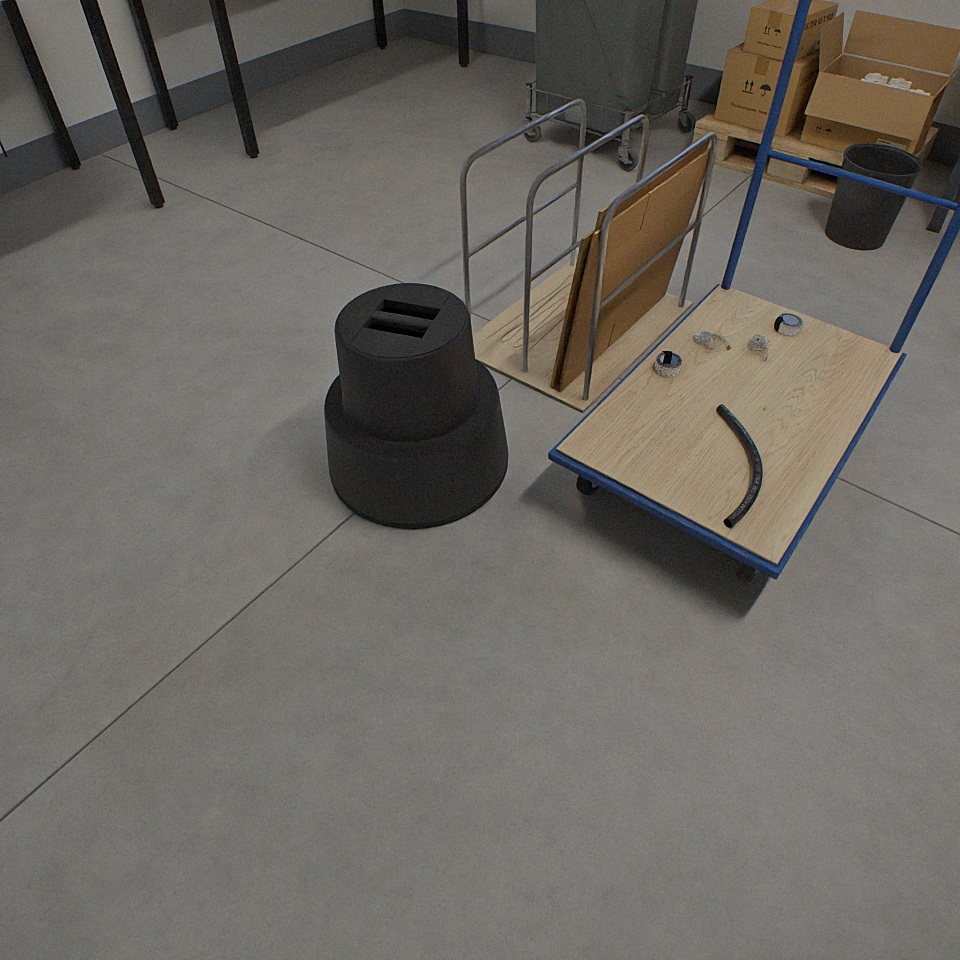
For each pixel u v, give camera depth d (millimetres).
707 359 1616
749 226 2375
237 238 2410
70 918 1016
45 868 1065
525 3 3435
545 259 2252
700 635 1322
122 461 1681
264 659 1313
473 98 3270
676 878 1040
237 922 1013
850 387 1538
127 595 1417
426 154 2839
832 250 2260
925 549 1439
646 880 1040
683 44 2638
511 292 2126
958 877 1019
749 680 1256
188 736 1212
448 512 1497
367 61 3712
